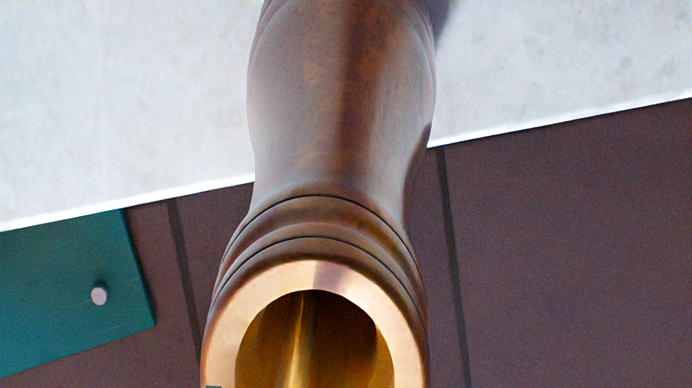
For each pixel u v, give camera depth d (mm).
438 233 1500
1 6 485
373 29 404
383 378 312
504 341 1533
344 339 342
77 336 1541
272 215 307
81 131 497
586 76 484
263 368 316
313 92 373
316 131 352
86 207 506
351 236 296
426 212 1493
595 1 476
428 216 1495
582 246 1497
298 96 375
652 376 1539
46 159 501
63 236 1506
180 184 502
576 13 477
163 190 503
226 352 297
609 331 1525
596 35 479
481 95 487
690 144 1457
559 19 478
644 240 1492
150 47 487
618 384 1543
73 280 1521
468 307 1523
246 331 309
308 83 379
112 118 496
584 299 1515
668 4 475
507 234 1496
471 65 484
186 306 1539
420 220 1496
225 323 294
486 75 485
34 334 1542
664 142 1458
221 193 1497
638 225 1487
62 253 1512
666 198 1476
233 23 483
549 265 1505
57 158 501
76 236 1505
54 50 489
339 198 310
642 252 1496
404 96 395
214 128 495
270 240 296
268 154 361
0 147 501
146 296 1523
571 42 480
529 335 1530
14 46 489
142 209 1506
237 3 481
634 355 1532
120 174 502
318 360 336
